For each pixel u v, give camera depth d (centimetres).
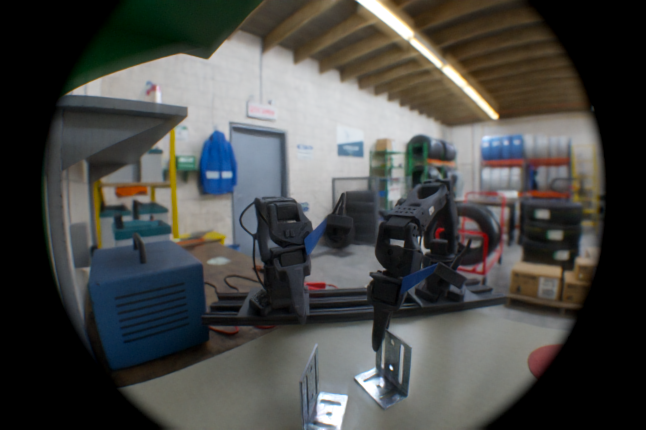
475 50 365.7
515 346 34.9
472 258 262.0
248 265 99.6
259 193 393.1
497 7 275.1
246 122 359.3
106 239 121.2
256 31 349.1
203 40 28.1
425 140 639.9
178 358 42.9
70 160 31.0
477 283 58.4
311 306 51.3
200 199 316.7
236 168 336.0
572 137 641.2
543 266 209.0
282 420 25.2
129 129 36.8
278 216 37.1
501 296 48.9
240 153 369.2
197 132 311.4
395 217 36.5
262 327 54.4
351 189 531.5
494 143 557.0
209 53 31.3
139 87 261.0
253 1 22.0
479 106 676.0
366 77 524.8
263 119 378.9
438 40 351.5
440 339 39.6
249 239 382.5
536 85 479.4
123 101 33.8
